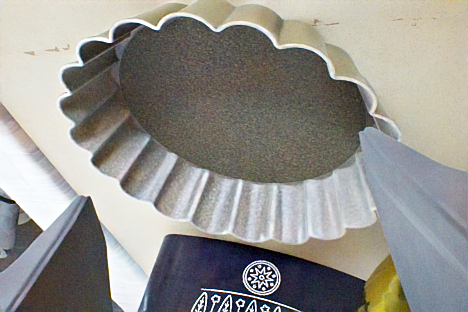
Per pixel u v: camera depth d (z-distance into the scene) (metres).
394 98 0.166
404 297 0.166
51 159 0.239
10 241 0.533
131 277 0.305
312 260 0.251
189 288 0.244
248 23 0.133
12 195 0.269
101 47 0.162
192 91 0.182
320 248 0.241
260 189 0.214
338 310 0.242
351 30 0.151
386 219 0.112
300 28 0.146
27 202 0.271
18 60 0.194
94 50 0.160
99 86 0.185
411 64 0.155
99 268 0.118
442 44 0.147
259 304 0.238
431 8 0.139
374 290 0.181
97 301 0.112
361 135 0.118
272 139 0.191
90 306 0.108
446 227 0.078
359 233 0.225
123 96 0.193
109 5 0.165
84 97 0.183
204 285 0.244
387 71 0.159
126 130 0.203
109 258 0.293
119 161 0.203
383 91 0.165
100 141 0.194
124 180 0.205
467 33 0.142
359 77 0.143
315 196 0.203
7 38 0.187
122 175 0.203
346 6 0.146
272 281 0.244
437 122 0.169
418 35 0.147
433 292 0.092
